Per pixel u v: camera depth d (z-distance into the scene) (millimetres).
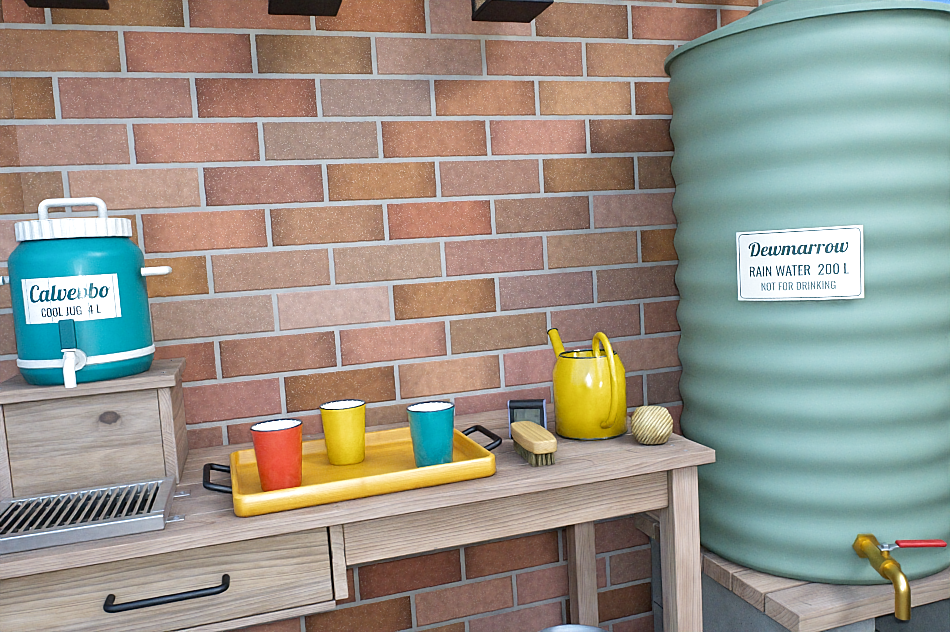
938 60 1228
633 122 1731
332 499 1090
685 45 1369
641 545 1815
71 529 989
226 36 1456
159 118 1430
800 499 1291
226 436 1507
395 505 1087
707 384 1418
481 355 1659
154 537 998
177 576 1039
